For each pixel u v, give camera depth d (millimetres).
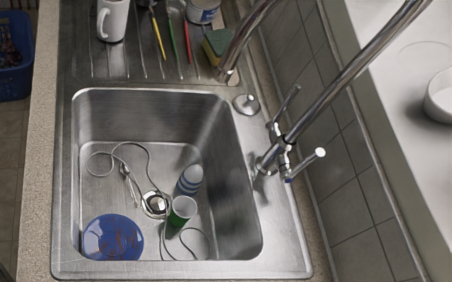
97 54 729
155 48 735
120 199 784
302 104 608
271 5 323
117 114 752
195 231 755
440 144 433
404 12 346
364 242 477
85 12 785
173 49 734
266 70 704
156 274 540
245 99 660
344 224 515
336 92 426
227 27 751
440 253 389
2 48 2028
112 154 819
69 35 745
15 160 1714
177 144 837
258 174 605
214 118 724
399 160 435
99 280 541
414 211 416
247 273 539
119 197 786
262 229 567
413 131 442
